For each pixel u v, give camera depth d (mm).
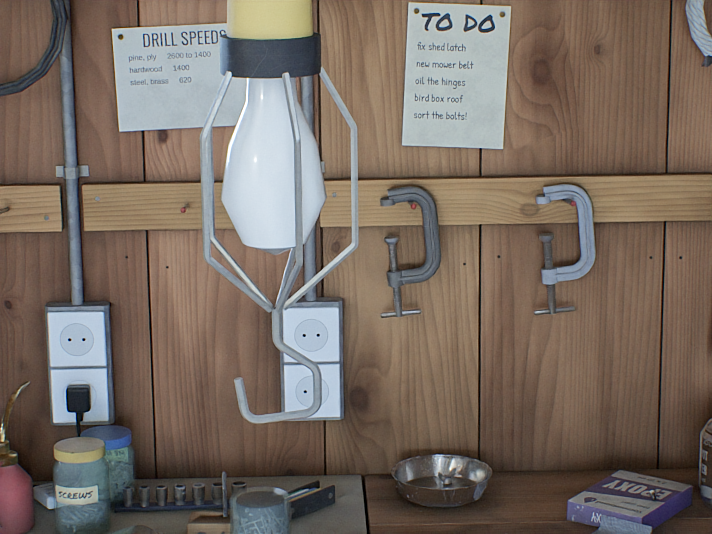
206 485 2663
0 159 2582
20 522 2468
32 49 2547
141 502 2559
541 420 2696
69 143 2559
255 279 2634
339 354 2626
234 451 2694
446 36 2557
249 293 947
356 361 2667
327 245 2625
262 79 921
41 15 2536
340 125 2585
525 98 2583
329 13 2548
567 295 2653
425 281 2642
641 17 2561
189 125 2575
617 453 2712
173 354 2657
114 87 2563
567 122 2593
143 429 2682
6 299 2630
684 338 2674
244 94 2567
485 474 2608
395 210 2594
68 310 2605
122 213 2583
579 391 2688
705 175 2596
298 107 932
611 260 2642
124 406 2673
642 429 2704
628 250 2640
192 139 2583
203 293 2636
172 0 2537
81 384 2615
